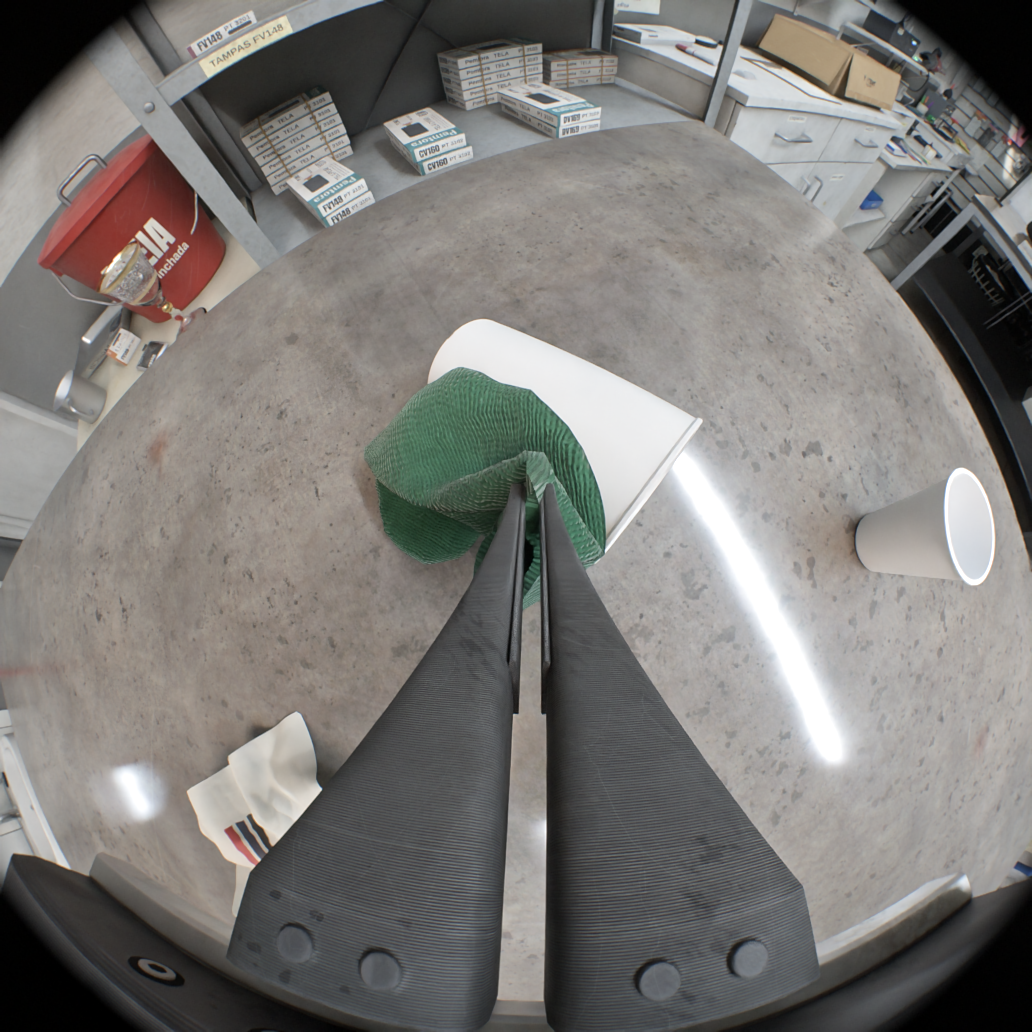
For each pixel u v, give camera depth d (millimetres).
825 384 230
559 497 126
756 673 201
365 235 281
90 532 252
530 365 164
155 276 300
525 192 279
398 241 276
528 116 433
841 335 237
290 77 307
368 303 264
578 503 146
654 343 242
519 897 181
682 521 220
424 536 219
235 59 127
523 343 173
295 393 253
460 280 261
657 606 213
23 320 284
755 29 369
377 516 232
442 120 402
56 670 228
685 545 218
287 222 437
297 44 251
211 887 182
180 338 282
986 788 142
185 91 125
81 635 233
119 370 421
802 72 376
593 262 258
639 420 145
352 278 271
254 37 116
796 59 346
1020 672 161
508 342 173
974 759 155
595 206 271
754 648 204
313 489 238
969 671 176
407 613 221
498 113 466
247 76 260
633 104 462
